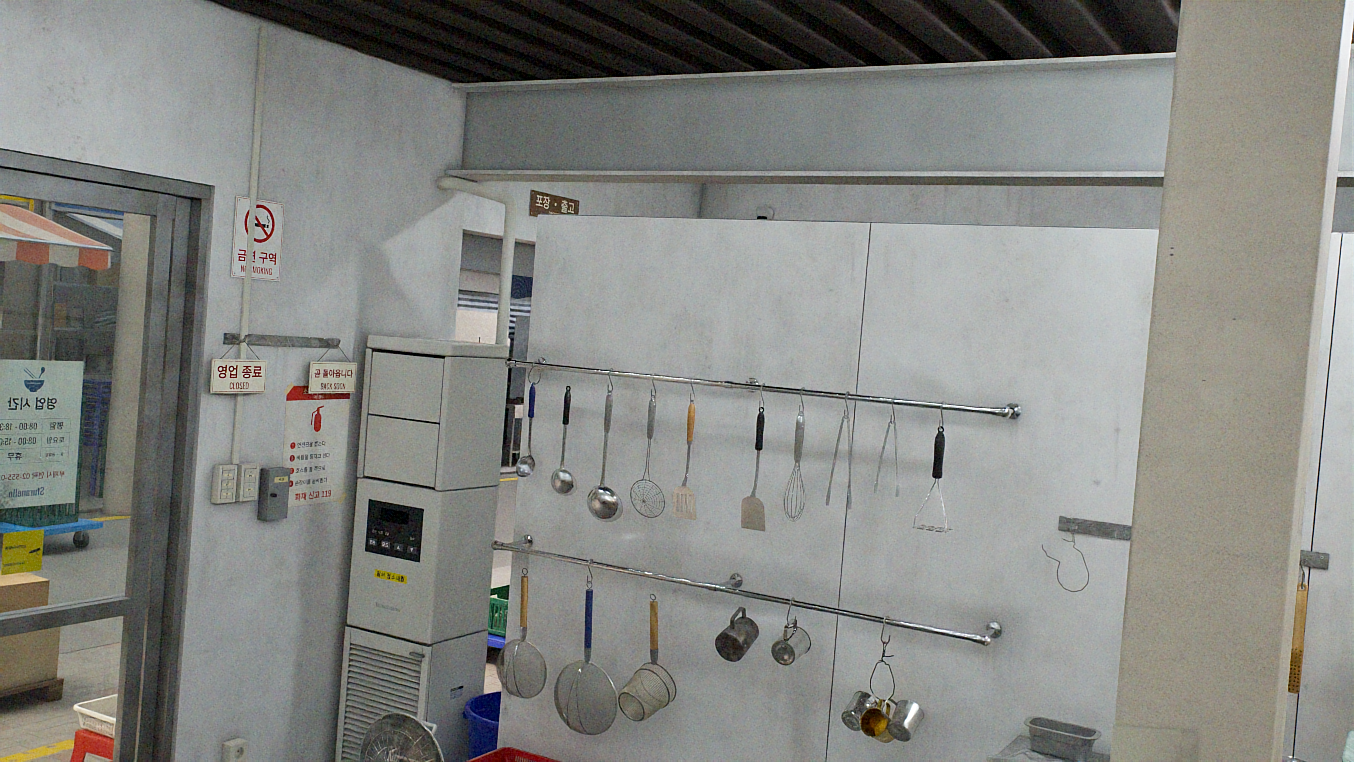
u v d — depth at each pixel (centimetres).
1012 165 388.6
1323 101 132.8
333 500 454.2
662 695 378.0
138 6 371.0
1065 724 313.9
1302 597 287.5
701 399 372.5
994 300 328.9
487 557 463.7
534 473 403.0
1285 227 134.4
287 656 442.0
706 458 371.4
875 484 330.1
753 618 363.0
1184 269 139.3
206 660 412.0
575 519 394.8
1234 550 136.4
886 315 343.8
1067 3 317.0
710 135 442.2
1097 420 315.5
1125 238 312.7
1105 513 314.3
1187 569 138.8
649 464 381.3
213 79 395.3
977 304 331.1
